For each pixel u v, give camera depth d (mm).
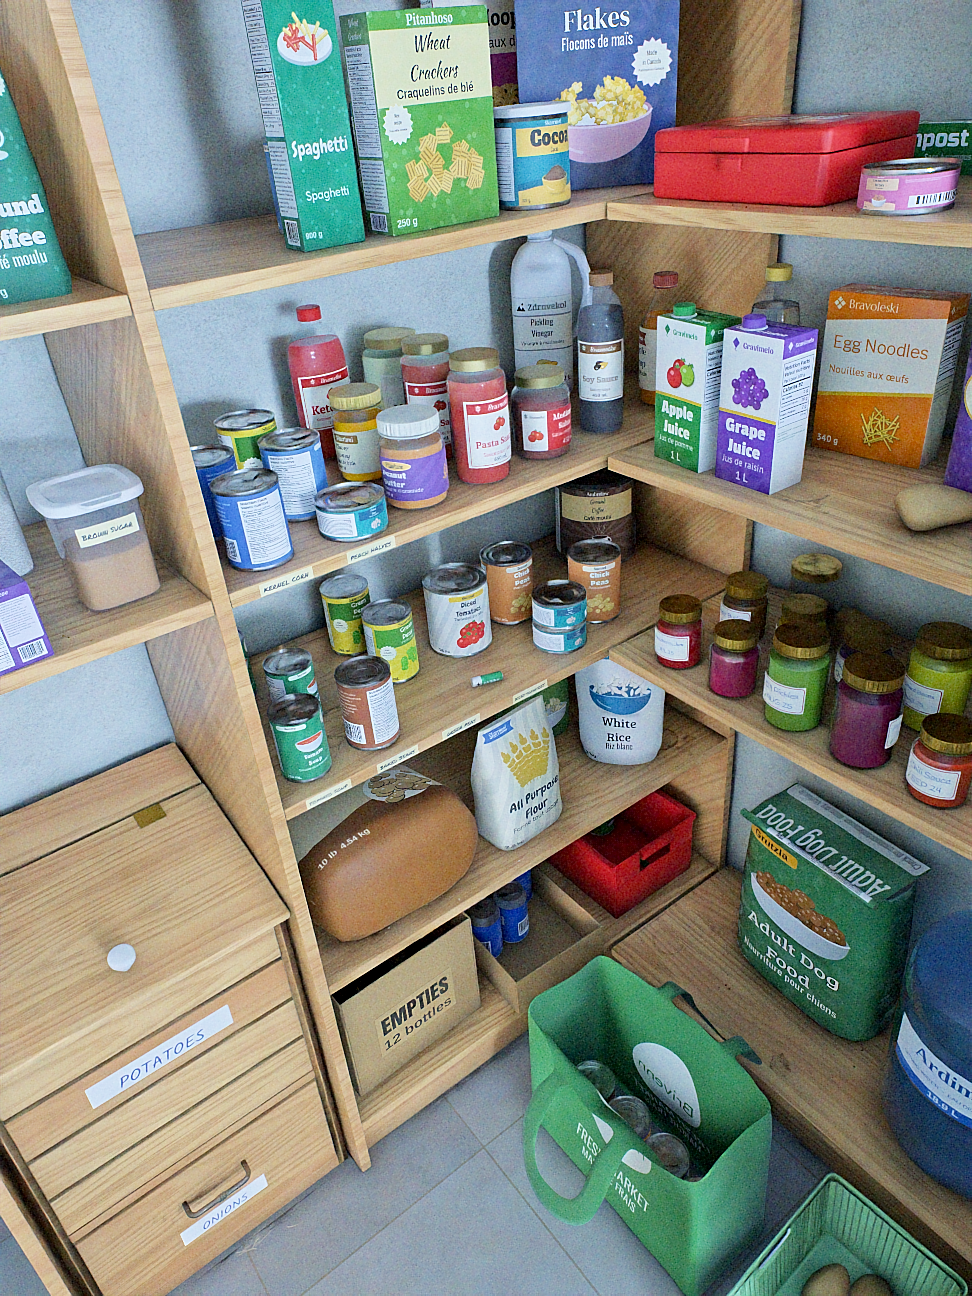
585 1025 1711
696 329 1150
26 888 1303
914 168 903
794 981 1683
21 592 916
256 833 1309
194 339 1308
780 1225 1527
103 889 1310
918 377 1143
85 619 1021
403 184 1028
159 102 1175
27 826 1376
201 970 1291
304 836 1471
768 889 1652
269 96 935
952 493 1013
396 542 1159
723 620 1346
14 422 1213
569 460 1314
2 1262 1578
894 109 1188
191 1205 1461
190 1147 1415
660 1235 1463
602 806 1694
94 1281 1409
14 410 1208
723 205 1043
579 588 1489
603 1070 1655
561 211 1117
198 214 1250
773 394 1099
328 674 1487
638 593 1632
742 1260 1489
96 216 852
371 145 1013
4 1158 1214
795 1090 1587
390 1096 1632
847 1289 1410
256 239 1101
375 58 959
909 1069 1394
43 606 1054
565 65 1191
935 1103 1359
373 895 1428
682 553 1738
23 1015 1180
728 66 1306
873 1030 1627
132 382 960
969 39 1098
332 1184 1635
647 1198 1476
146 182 1199
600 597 1529
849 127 951
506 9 1244
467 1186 1613
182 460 953
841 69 1222
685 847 1978
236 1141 1466
